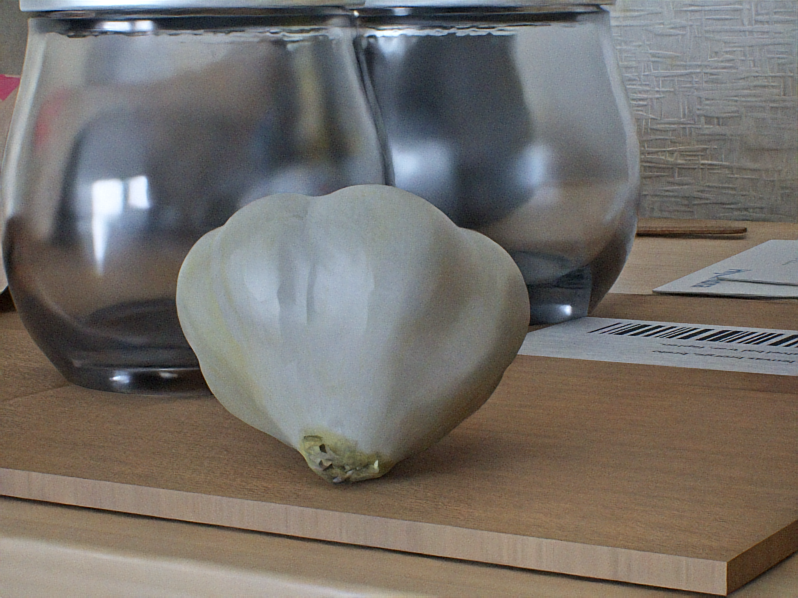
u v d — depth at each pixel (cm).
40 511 28.9
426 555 26.1
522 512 26.4
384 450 27.7
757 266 54.6
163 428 32.3
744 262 55.6
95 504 28.7
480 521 26.0
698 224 67.5
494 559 25.4
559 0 41.1
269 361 27.5
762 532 25.2
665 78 71.9
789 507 26.4
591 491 27.5
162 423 32.7
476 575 25.1
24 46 83.3
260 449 30.6
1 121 46.1
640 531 25.3
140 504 28.3
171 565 26.3
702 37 71.0
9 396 35.4
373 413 27.5
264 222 27.4
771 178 70.3
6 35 82.3
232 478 28.7
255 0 33.8
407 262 27.0
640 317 43.5
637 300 46.1
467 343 27.7
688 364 37.5
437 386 27.8
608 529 25.4
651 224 67.7
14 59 82.8
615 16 72.7
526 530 25.5
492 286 28.0
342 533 26.6
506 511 26.5
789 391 34.6
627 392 34.7
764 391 34.6
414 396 27.7
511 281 28.3
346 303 27.0
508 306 28.1
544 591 24.4
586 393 34.7
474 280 27.8
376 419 27.5
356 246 27.0
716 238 63.1
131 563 26.6
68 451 30.7
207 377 29.4
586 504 26.8
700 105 71.4
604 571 24.7
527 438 31.1
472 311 27.7
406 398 27.6
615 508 26.5
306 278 27.1
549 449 30.2
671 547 24.5
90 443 31.2
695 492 27.3
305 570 25.5
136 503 28.4
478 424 32.2
